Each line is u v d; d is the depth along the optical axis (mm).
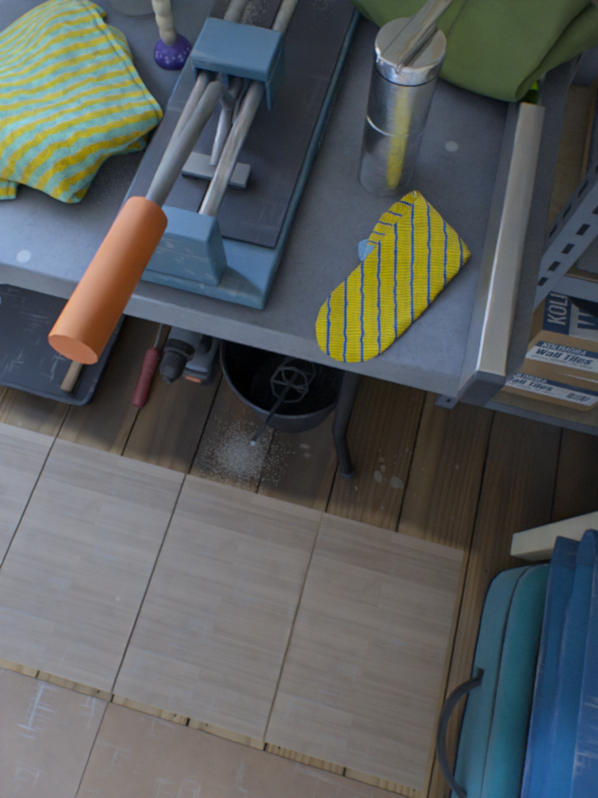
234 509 1214
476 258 523
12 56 552
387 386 1307
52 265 521
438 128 572
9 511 1212
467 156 560
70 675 1110
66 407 1291
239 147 468
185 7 626
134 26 617
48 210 540
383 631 1135
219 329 526
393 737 1075
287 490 1230
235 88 502
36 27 558
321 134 556
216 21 491
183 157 419
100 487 1229
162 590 1161
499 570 1176
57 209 541
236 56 478
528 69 509
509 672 923
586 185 617
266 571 1173
